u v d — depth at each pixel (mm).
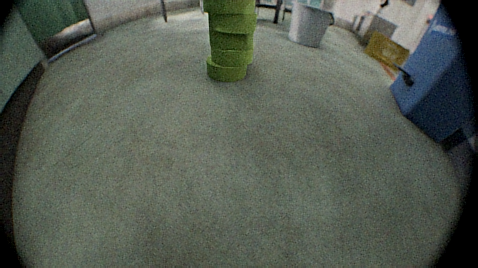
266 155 250
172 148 255
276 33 846
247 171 230
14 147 196
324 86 413
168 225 171
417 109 286
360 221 159
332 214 176
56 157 217
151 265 130
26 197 134
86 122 294
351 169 225
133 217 171
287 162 240
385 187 190
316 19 555
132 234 154
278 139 272
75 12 1099
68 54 998
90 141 256
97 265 110
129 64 513
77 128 280
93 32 1539
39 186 162
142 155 243
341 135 280
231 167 235
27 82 414
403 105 352
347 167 228
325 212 179
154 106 330
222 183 217
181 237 161
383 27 887
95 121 297
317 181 215
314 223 170
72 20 1134
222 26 273
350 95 393
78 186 186
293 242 156
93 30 1519
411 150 243
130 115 310
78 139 257
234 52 327
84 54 797
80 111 324
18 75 276
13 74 235
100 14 1427
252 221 179
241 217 183
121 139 264
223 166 236
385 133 286
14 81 238
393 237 124
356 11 1867
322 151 254
